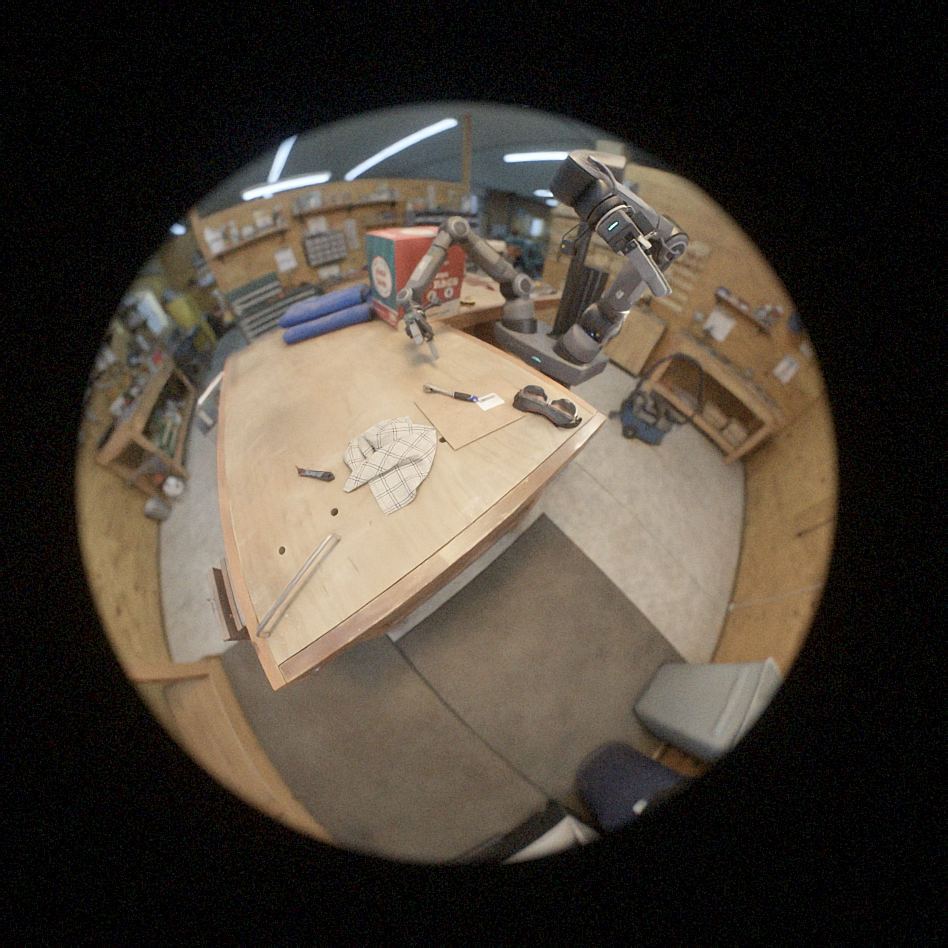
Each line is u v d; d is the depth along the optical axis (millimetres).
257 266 1490
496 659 1014
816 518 528
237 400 680
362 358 766
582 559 1295
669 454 1793
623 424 1851
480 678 960
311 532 420
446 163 2844
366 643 1038
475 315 1076
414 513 449
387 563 397
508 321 822
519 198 6129
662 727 538
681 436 1953
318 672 920
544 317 1505
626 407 1800
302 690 849
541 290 1447
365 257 2259
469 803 555
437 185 1828
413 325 557
